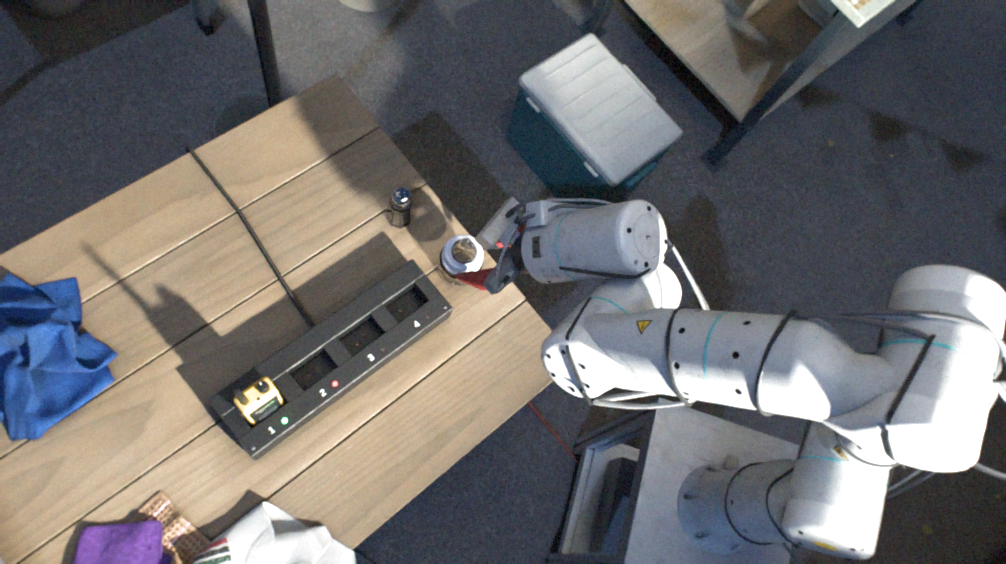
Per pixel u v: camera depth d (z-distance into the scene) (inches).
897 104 102.80
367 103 86.49
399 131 86.02
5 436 41.29
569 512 69.84
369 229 49.81
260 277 47.21
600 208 37.84
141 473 41.98
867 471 38.66
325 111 52.27
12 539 39.66
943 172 100.09
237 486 42.69
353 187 50.66
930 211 97.30
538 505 74.24
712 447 55.15
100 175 77.28
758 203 92.39
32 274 44.57
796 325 28.88
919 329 26.57
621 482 66.70
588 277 38.98
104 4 84.29
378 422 45.49
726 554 52.56
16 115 77.78
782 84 77.29
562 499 74.91
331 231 49.23
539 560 72.42
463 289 49.62
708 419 55.87
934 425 24.67
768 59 88.44
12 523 39.91
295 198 49.55
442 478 73.33
